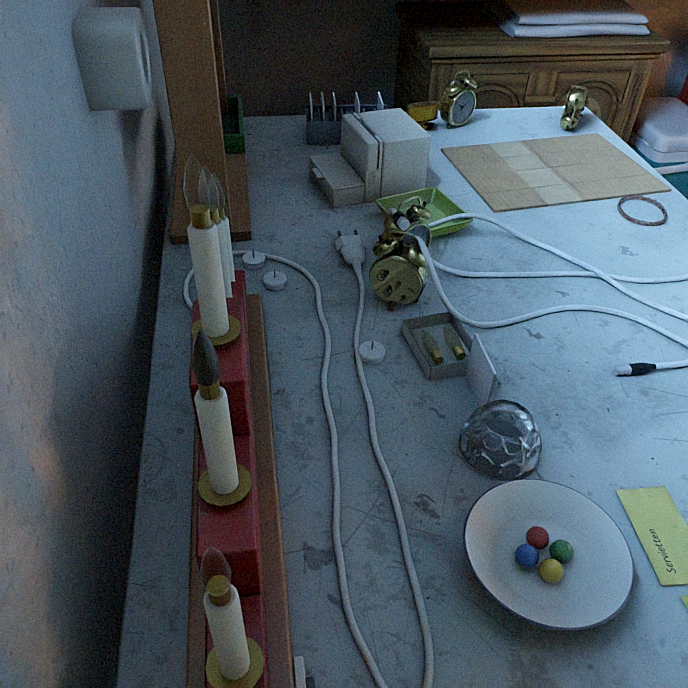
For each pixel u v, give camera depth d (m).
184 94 0.606
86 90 0.498
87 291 0.461
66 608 0.363
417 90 1.982
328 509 0.462
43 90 0.396
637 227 0.766
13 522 0.299
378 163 0.764
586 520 0.441
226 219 0.514
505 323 0.618
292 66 2.277
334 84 2.340
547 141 0.933
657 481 0.488
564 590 0.412
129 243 0.631
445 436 0.516
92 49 0.480
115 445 0.508
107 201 0.548
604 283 0.679
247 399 0.374
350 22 2.207
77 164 0.461
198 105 0.615
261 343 0.562
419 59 1.933
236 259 0.696
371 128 0.777
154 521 0.452
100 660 0.421
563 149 0.914
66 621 0.361
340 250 0.701
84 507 0.412
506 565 0.424
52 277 0.384
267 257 0.695
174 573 0.423
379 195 0.797
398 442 0.510
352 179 0.781
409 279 0.611
